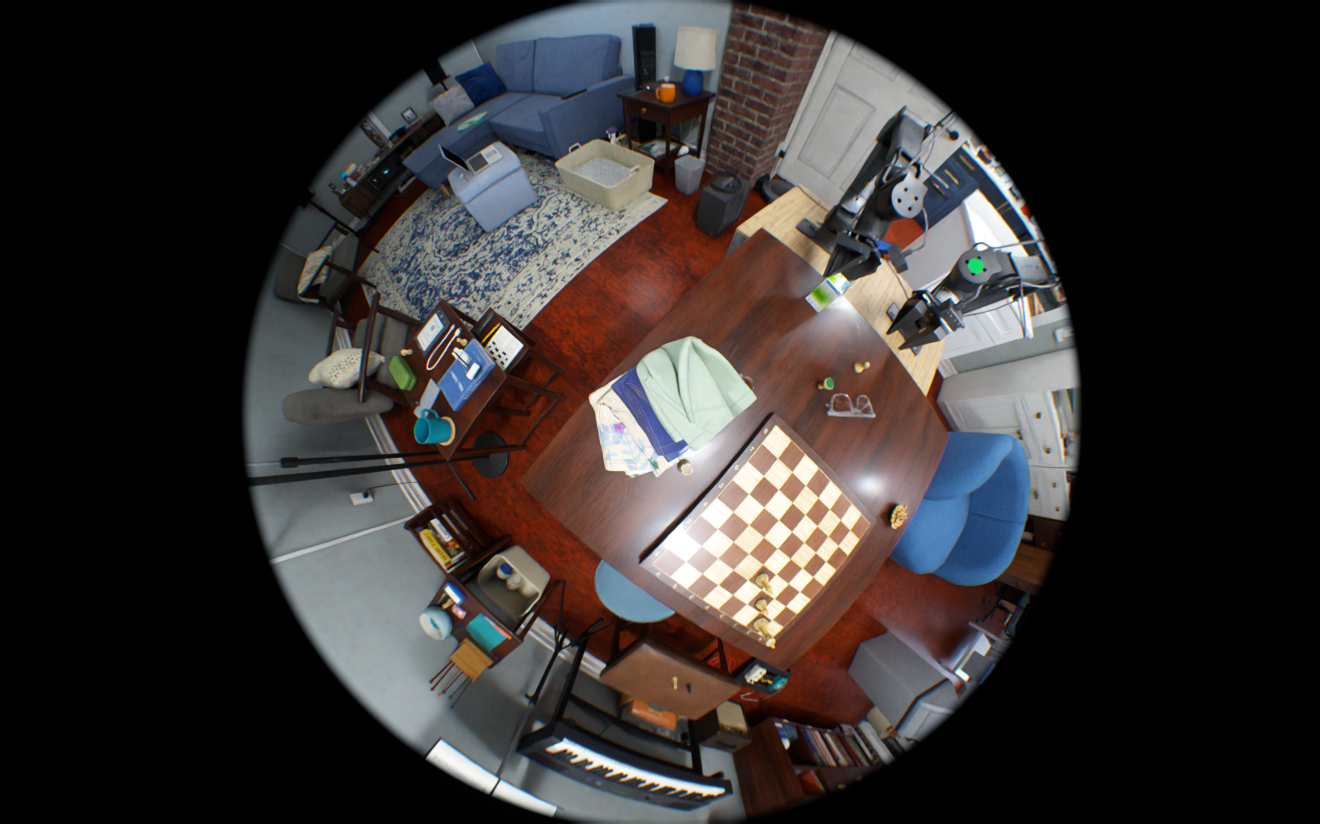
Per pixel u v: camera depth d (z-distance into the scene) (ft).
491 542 3.567
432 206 4.376
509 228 4.239
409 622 1.795
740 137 3.191
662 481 1.454
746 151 3.421
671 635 3.612
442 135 3.255
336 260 2.918
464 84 2.588
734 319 1.544
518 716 1.714
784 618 1.311
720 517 1.375
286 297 2.022
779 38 1.120
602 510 1.434
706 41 1.457
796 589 1.332
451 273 4.143
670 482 1.454
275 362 1.621
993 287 0.633
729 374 1.361
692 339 1.313
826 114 2.426
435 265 4.171
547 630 3.503
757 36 1.218
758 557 1.354
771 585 1.336
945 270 2.150
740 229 1.914
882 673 2.540
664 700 2.132
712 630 1.364
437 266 4.166
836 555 1.353
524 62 2.509
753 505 1.382
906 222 4.557
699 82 2.277
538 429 3.908
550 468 1.451
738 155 3.616
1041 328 1.439
